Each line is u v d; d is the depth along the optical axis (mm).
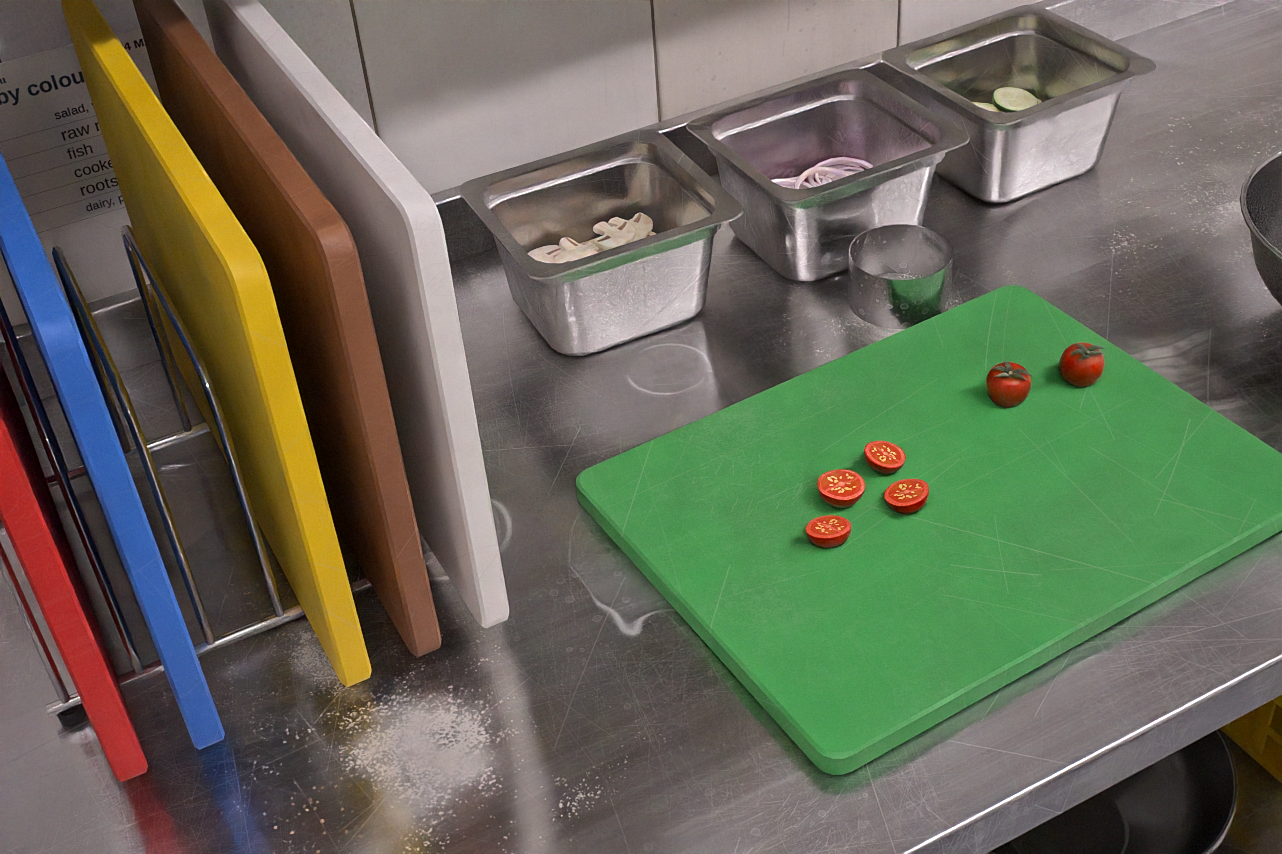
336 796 877
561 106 1315
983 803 843
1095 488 1008
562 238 1249
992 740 876
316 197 775
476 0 1224
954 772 861
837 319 1207
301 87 876
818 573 965
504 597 931
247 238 750
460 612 985
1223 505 987
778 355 1175
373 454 825
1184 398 1073
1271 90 1446
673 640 953
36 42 1081
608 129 1351
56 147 1125
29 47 1081
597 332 1172
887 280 1163
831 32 1410
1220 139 1382
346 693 938
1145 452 1032
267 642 976
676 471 1050
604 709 914
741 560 978
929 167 1224
